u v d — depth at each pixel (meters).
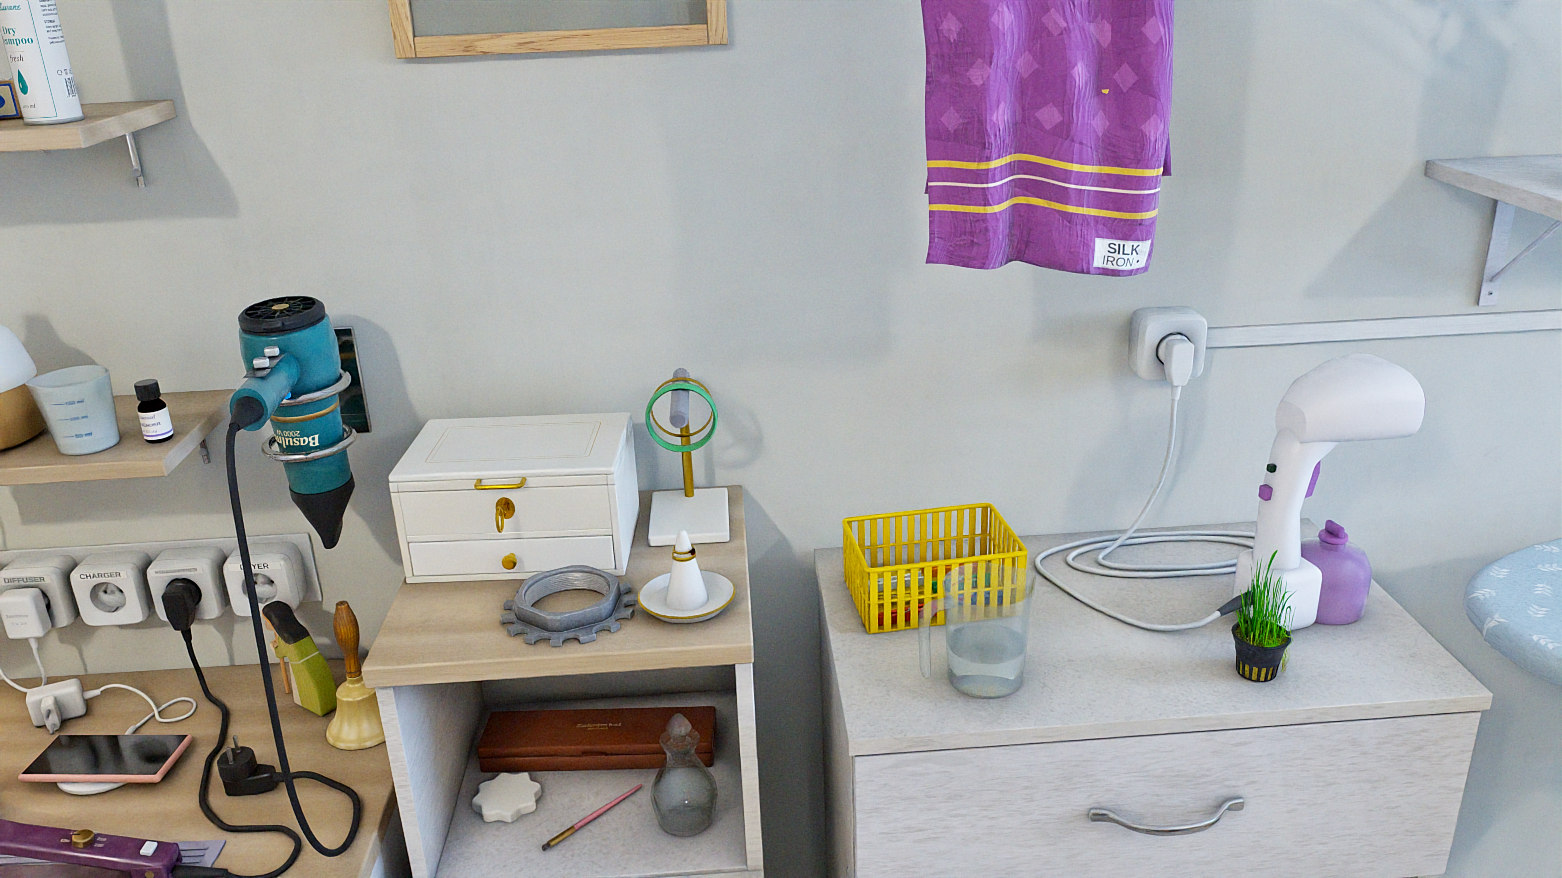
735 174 1.289
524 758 1.367
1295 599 1.228
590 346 1.351
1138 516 1.414
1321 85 1.293
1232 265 1.363
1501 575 1.263
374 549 1.429
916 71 1.261
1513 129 1.324
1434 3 1.267
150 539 1.406
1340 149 1.321
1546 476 1.494
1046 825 1.164
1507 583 1.247
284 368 1.136
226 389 1.339
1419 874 1.220
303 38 1.210
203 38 1.203
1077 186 1.019
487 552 1.212
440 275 1.310
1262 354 1.407
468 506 1.193
